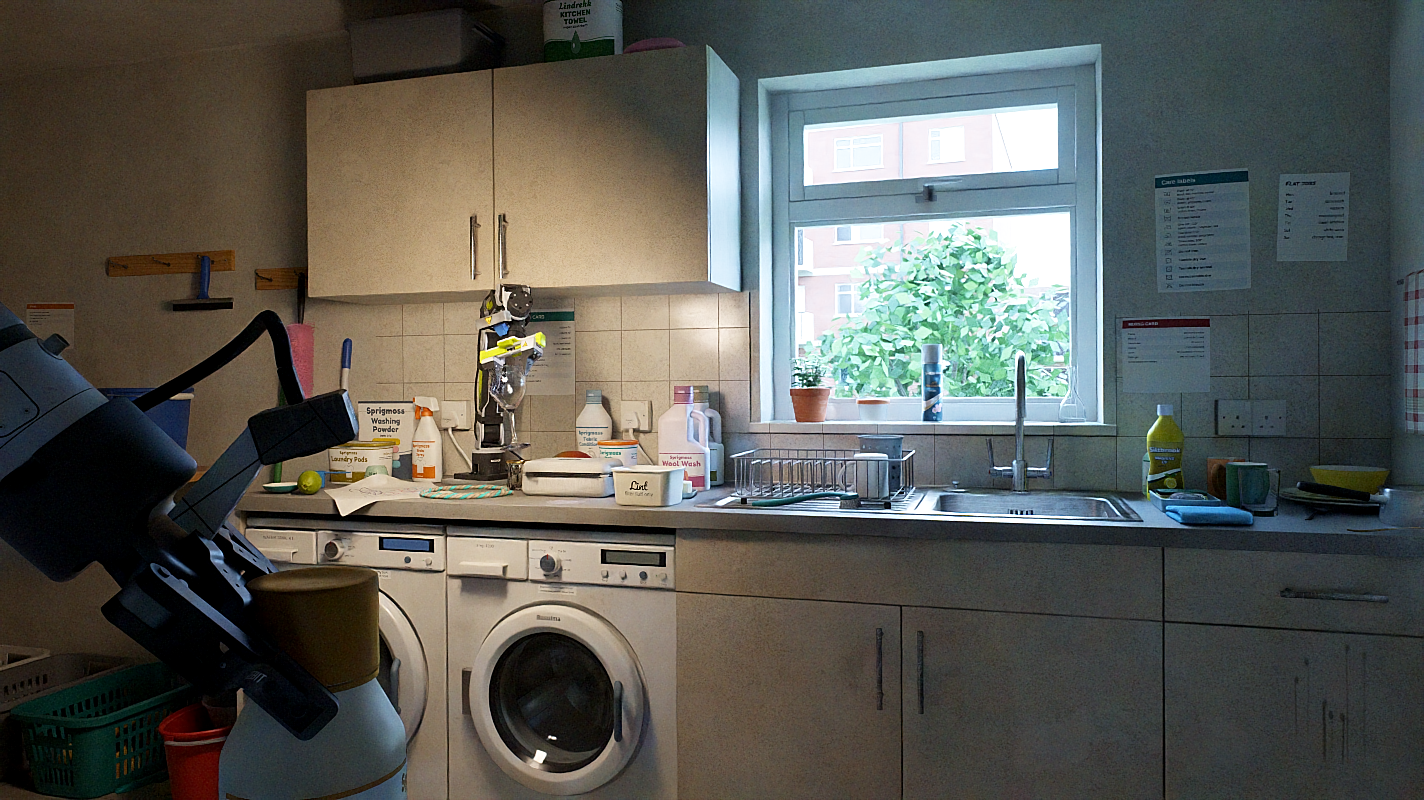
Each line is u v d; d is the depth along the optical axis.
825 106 2.788
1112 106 2.411
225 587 0.421
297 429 0.434
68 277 3.441
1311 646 1.763
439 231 2.622
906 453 2.562
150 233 3.329
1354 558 1.742
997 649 1.927
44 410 0.400
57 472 0.393
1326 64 2.272
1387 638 1.728
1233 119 2.331
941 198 2.692
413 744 2.353
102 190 3.391
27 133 3.495
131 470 0.408
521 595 2.262
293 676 0.425
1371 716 1.736
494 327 2.377
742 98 2.696
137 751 2.850
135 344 3.352
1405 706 1.720
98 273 3.400
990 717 1.932
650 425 2.767
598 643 2.157
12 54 3.292
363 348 3.074
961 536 1.927
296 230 3.147
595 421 2.711
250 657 0.396
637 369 2.788
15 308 3.518
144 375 3.341
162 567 0.385
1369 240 2.248
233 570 0.458
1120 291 2.409
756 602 2.075
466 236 2.597
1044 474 2.347
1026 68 2.606
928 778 1.970
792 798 2.055
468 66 2.700
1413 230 2.110
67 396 0.409
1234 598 1.800
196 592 0.417
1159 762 1.841
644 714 2.182
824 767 2.033
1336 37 2.265
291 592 0.433
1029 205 2.623
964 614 1.946
